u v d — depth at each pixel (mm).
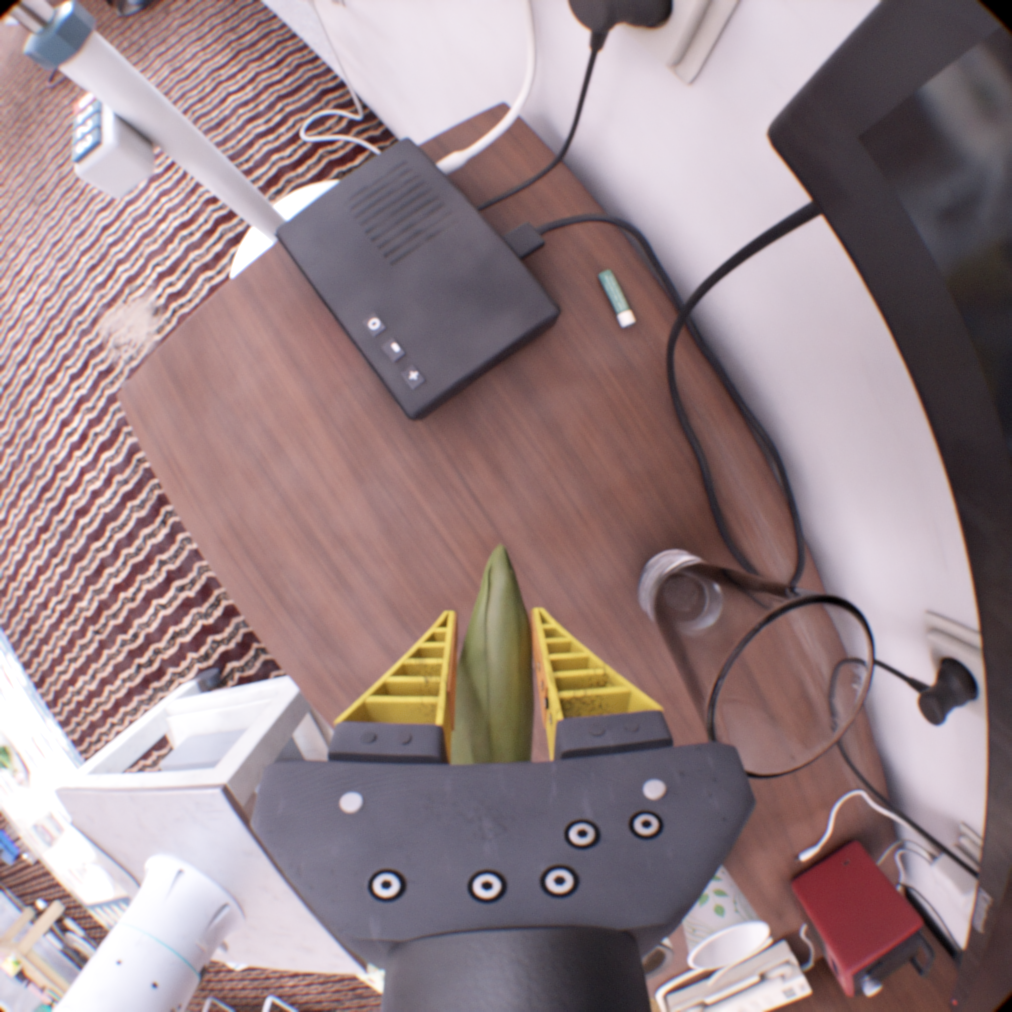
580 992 53
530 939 62
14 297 789
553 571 348
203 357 327
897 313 73
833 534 342
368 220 280
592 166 321
